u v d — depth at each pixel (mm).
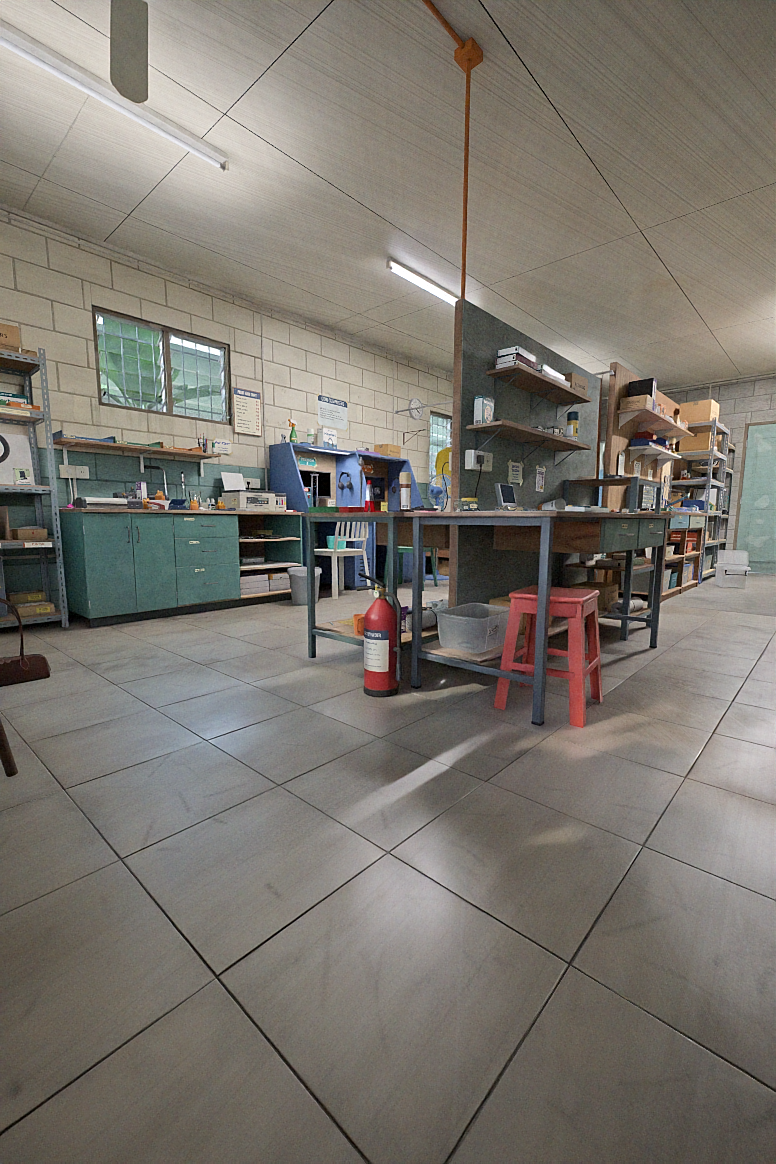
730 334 5298
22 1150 567
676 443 6041
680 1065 659
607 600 3144
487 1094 625
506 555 2706
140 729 1699
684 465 6435
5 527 3077
